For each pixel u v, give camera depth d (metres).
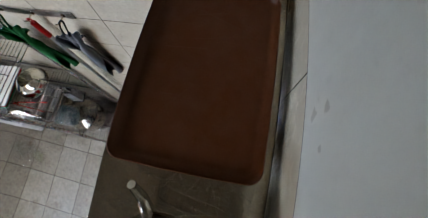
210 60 0.423
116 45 1.009
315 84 0.264
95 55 1.017
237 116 0.392
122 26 0.836
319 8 0.283
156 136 0.385
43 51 1.044
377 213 0.116
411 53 0.111
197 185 0.376
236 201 0.367
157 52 0.431
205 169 0.365
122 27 0.843
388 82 0.128
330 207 0.172
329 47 0.235
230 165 0.369
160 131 0.387
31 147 2.267
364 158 0.140
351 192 0.147
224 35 0.438
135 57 0.414
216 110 0.396
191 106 0.399
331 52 0.227
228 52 0.427
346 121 0.175
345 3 0.204
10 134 2.313
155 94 0.407
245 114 0.393
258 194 0.370
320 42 0.265
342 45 0.202
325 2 0.262
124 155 0.368
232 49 0.429
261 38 0.435
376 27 0.148
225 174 0.361
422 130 0.097
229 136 0.382
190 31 0.443
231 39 0.435
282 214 0.293
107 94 2.067
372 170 0.129
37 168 2.200
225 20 0.449
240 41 0.434
